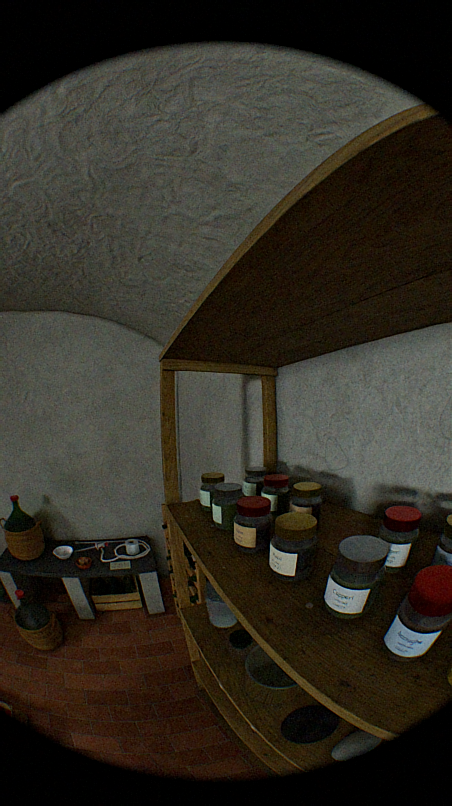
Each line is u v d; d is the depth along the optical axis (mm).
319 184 97
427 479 319
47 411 1590
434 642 58
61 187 439
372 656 95
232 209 580
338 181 89
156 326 1722
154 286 1196
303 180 106
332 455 567
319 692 73
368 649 107
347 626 153
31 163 244
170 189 546
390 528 240
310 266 210
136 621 1242
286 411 744
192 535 434
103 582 1563
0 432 1373
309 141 250
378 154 50
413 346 348
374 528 370
